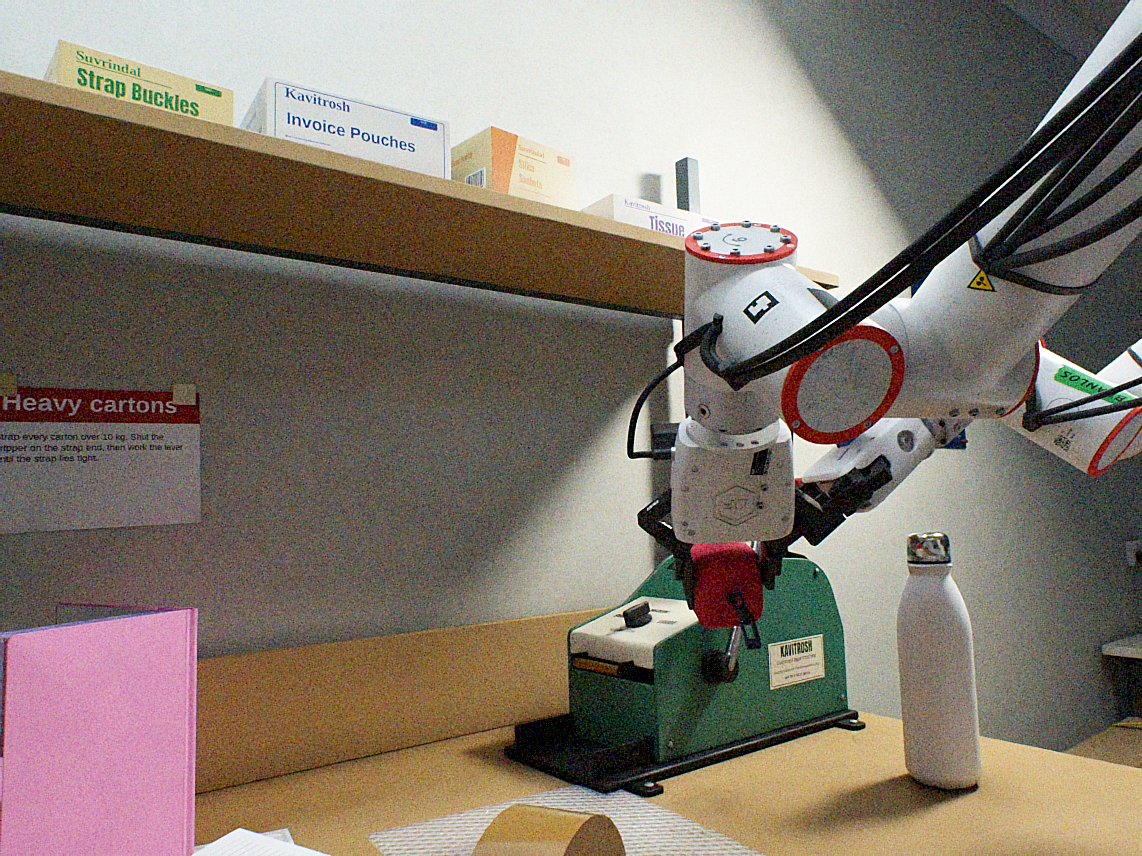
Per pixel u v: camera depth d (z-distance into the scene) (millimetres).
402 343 1110
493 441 1183
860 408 500
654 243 977
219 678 905
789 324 492
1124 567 2522
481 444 1171
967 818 758
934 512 1888
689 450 654
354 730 991
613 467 1316
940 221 318
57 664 597
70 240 883
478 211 851
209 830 780
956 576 1921
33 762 578
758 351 507
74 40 903
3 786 560
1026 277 457
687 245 585
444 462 1132
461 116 1201
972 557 1973
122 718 639
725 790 849
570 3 1351
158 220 851
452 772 931
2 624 816
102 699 625
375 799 851
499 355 1203
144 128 648
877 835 726
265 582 973
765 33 1665
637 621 995
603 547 1288
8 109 612
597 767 859
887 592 1745
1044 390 753
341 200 810
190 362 945
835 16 1827
